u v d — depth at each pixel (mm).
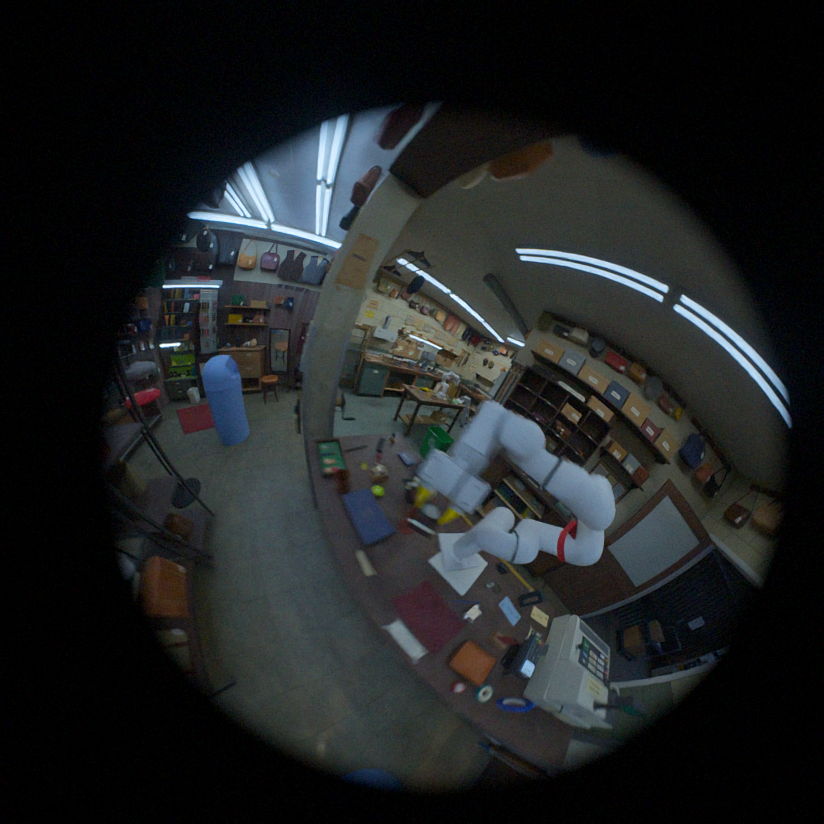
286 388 2131
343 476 602
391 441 1033
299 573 649
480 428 296
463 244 779
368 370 2940
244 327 848
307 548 838
